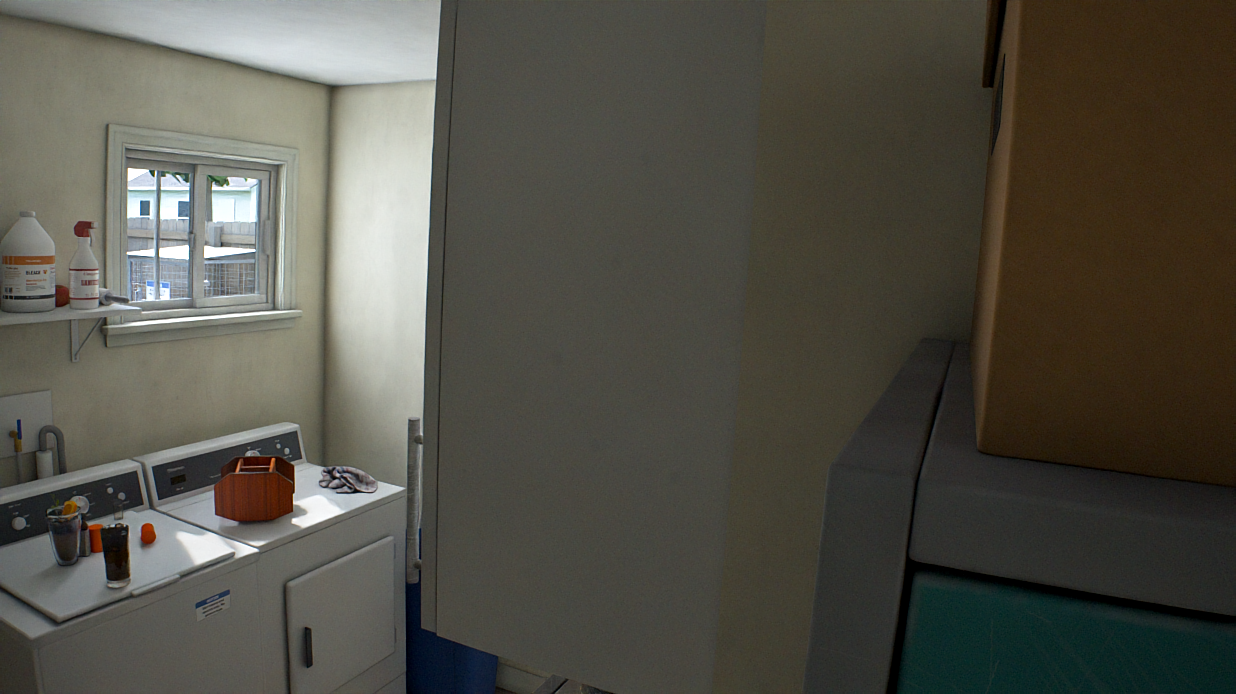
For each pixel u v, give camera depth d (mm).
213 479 2650
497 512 670
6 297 2030
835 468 177
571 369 628
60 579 1827
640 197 590
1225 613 146
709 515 591
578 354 624
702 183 570
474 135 645
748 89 549
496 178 640
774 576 533
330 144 3280
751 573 539
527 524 659
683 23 564
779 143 505
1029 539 161
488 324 656
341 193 3276
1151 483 172
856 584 177
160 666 1904
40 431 2232
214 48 2527
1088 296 179
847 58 482
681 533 602
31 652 1583
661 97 576
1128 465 179
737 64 551
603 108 596
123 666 1801
